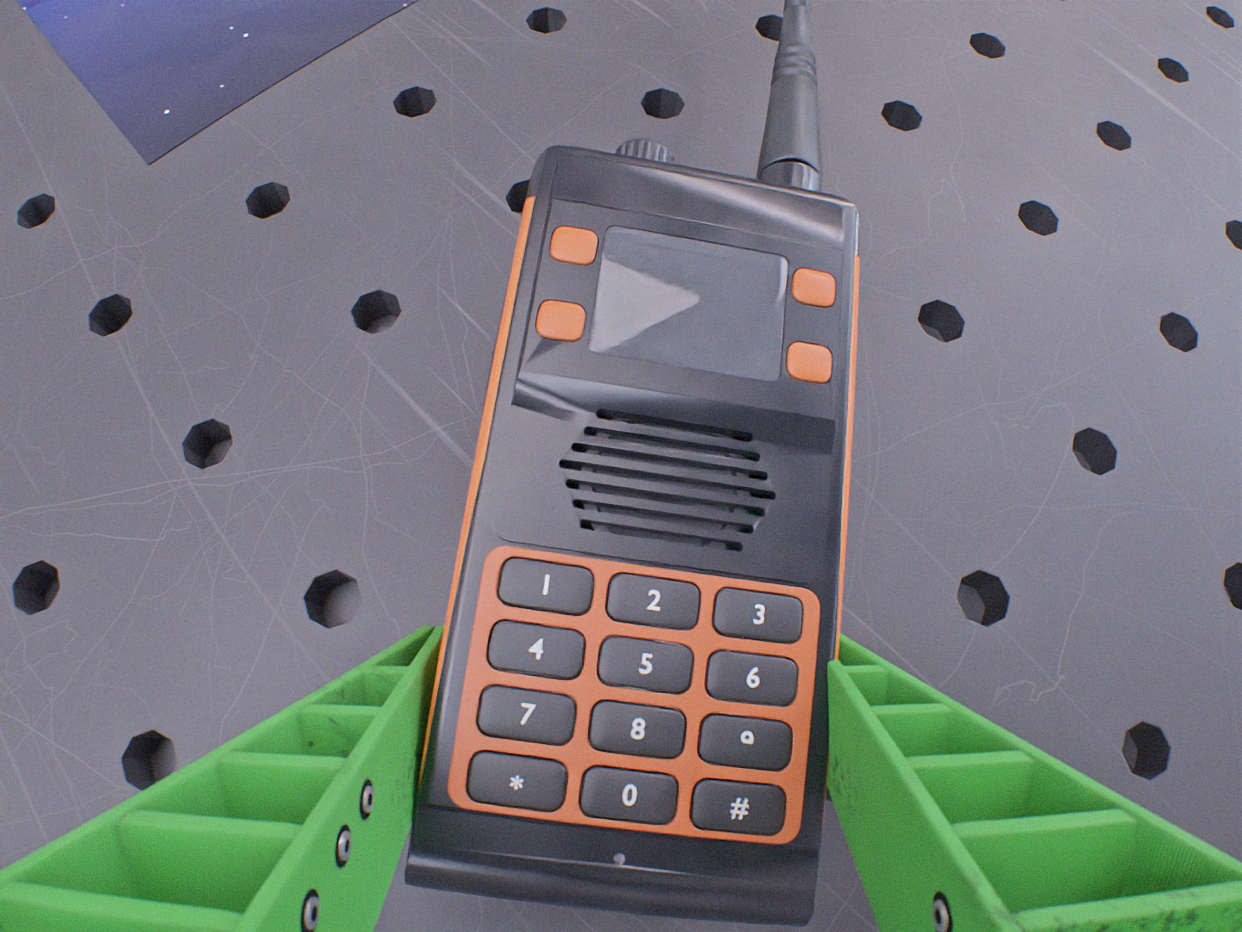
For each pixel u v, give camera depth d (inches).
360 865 3.24
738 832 4.17
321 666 6.07
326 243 7.57
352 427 6.84
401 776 3.93
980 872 2.52
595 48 8.71
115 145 8.01
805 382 4.74
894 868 3.20
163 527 6.43
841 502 4.72
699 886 4.11
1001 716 6.09
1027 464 6.94
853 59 8.82
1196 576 6.59
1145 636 6.37
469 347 7.18
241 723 5.87
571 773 4.13
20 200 7.71
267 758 3.34
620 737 4.19
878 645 6.29
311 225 7.65
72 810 5.53
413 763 4.17
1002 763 3.28
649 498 4.72
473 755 4.25
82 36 8.67
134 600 6.19
